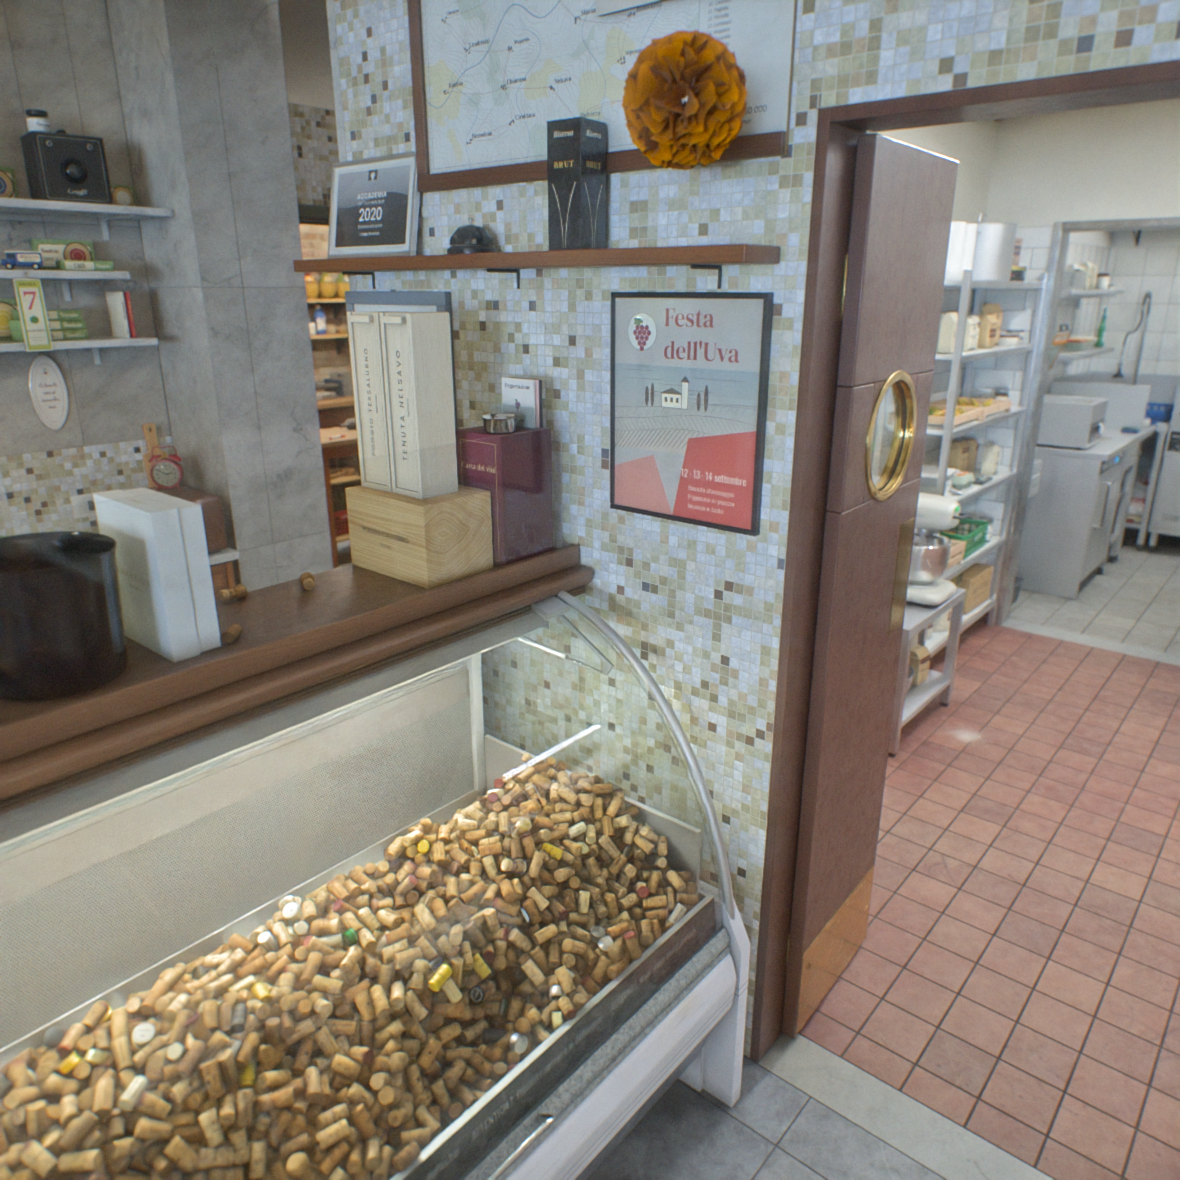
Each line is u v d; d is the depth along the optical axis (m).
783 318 1.655
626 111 1.423
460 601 1.853
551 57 1.833
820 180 1.546
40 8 2.807
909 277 1.820
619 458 1.970
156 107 2.895
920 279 1.871
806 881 2.068
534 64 1.865
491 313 2.141
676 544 1.947
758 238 1.649
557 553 2.059
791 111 1.552
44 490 3.099
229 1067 1.314
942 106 1.394
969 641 4.777
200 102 2.863
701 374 1.779
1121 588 5.623
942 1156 1.941
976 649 4.671
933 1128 2.005
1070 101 1.342
